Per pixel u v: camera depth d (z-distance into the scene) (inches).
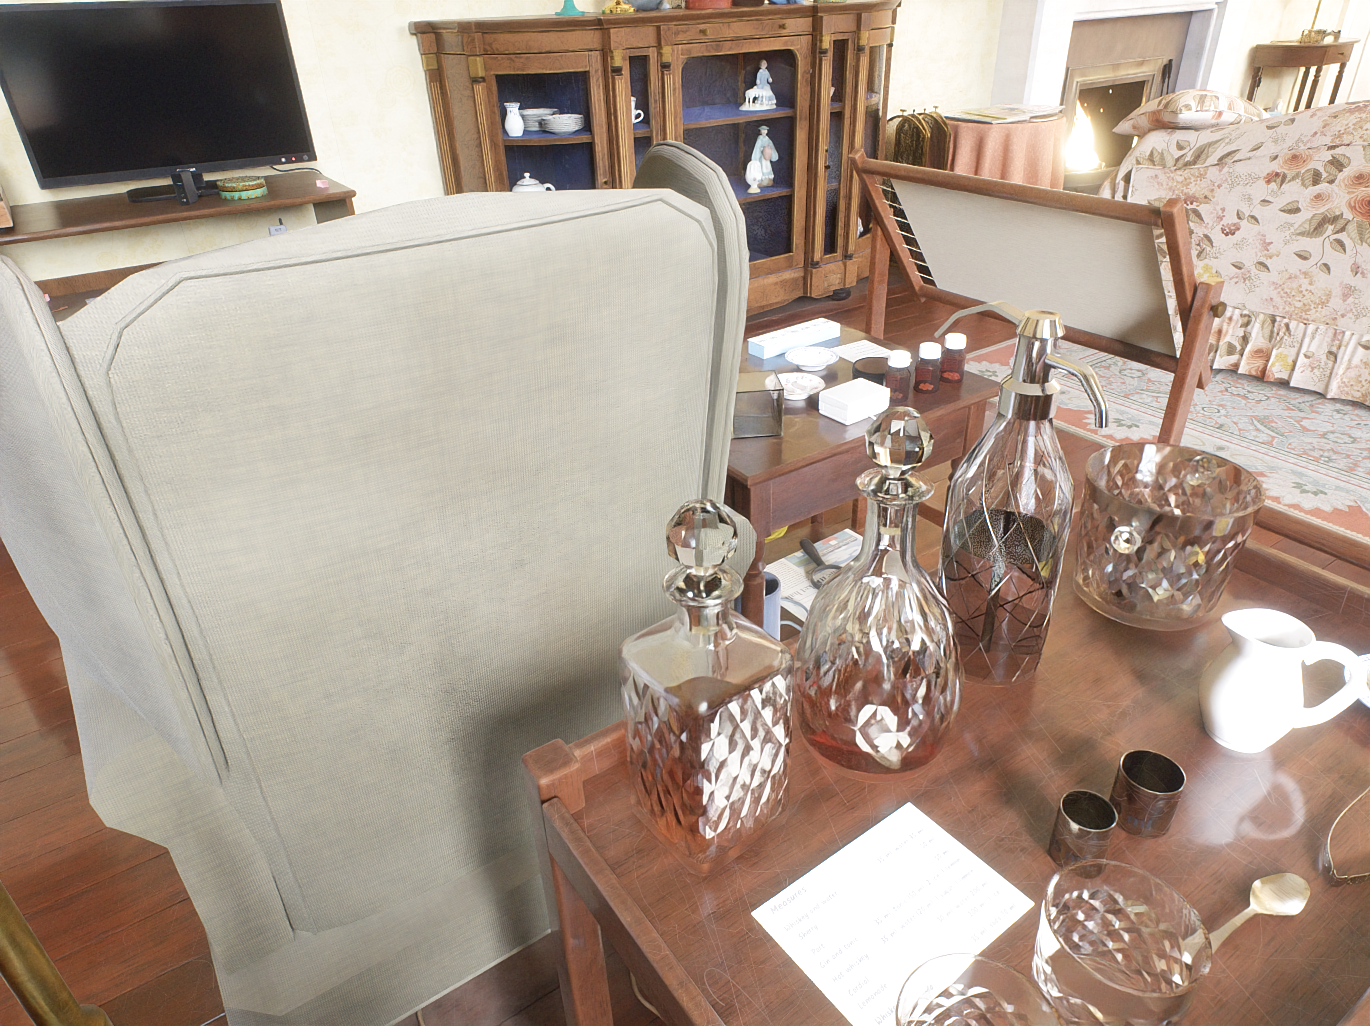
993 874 23.65
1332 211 106.56
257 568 28.36
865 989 21.07
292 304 24.46
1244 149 110.91
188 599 28.10
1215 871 23.62
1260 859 23.89
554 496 33.21
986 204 62.68
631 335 31.48
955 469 62.57
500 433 30.23
